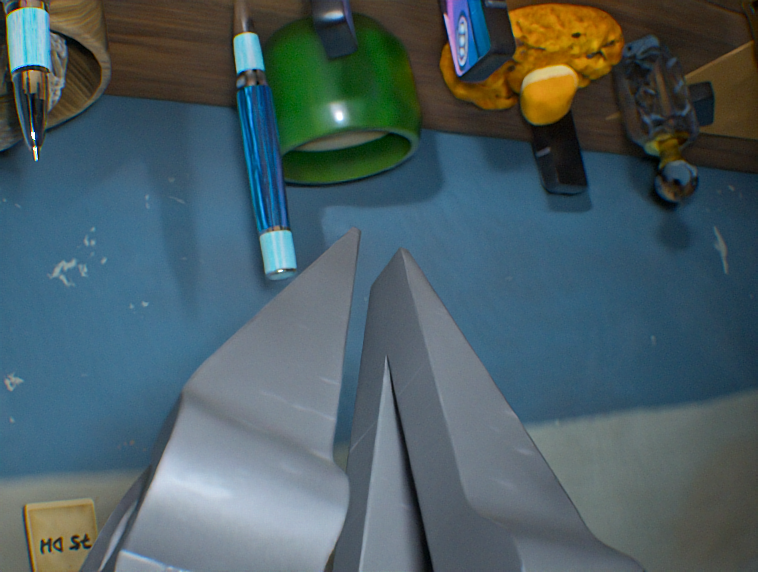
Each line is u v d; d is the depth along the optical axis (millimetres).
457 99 632
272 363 130
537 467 140
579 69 555
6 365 469
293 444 118
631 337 750
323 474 109
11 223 490
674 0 543
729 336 829
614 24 544
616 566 120
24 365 474
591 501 678
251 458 105
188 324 535
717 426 786
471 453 135
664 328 777
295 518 103
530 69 553
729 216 881
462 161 693
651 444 731
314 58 479
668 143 581
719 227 865
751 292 869
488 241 686
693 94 668
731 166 881
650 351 759
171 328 528
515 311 683
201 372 121
